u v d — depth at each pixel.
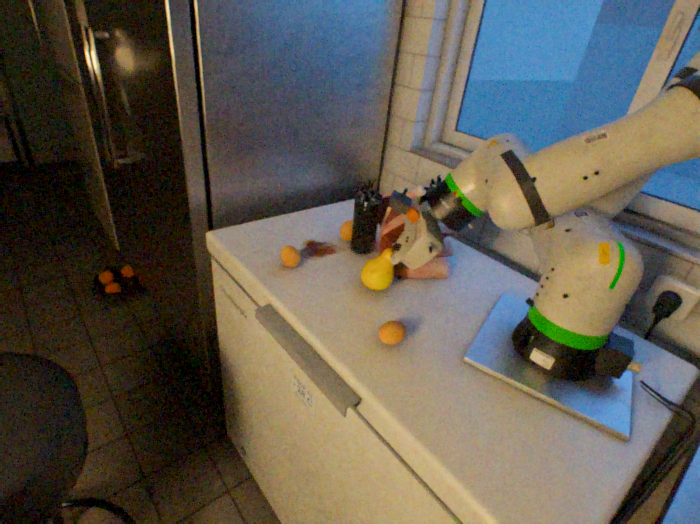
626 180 0.565
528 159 0.599
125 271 2.215
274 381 0.953
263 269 0.924
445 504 0.576
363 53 1.214
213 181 1.092
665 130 0.525
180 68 0.918
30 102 3.239
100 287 2.144
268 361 0.949
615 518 0.846
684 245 0.915
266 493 1.256
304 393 0.837
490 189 0.620
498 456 0.575
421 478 0.591
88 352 1.767
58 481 0.625
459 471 0.549
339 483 0.820
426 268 0.951
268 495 1.244
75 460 0.663
